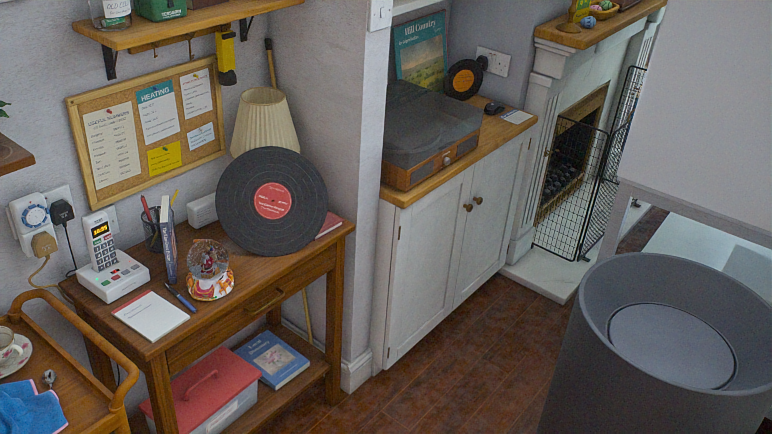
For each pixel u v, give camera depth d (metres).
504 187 2.582
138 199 1.739
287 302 2.390
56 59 1.417
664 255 1.717
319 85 1.822
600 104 3.259
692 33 1.789
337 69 1.753
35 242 1.476
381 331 2.275
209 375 1.907
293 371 2.121
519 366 2.513
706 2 1.737
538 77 2.499
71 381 1.395
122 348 1.590
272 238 1.751
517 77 2.507
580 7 2.438
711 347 1.578
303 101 1.891
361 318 2.224
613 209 2.173
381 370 2.449
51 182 1.521
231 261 1.720
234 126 1.908
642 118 1.971
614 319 1.638
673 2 1.786
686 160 1.944
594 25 2.405
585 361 1.506
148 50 1.586
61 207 1.533
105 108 1.543
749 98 1.771
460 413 2.308
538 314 2.768
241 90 1.875
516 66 2.491
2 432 1.260
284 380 2.093
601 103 3.267
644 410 1.409
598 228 3.052
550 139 2.727
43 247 1.491
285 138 1.807
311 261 1.832
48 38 1.386
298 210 1.778
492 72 2.557
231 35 1.680
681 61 1.837
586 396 1.524
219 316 1.610
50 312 1.660
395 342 2.324
